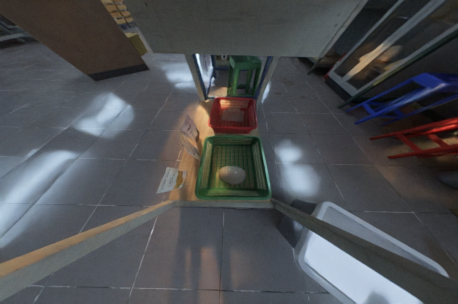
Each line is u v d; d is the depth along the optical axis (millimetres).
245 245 488
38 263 124
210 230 517
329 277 310
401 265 128
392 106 755
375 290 301
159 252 471
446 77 620
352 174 691
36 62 1694
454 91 596
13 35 2098
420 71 795
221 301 398
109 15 1050
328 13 205
